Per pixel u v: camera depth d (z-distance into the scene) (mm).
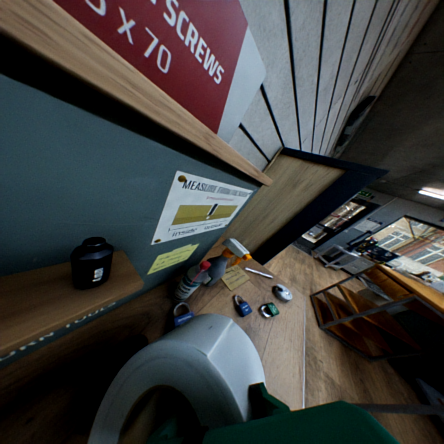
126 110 67
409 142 1229
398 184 2140
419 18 501
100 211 96
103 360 196
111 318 242
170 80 85
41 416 146
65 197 77
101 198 90
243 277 483
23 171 60
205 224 233
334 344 1170
